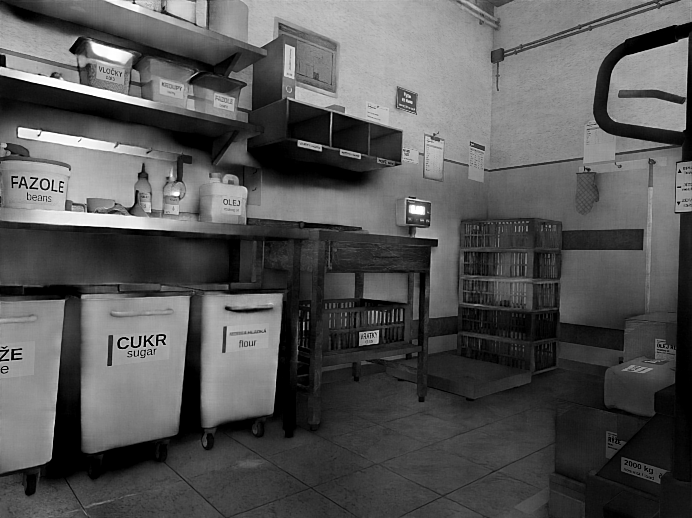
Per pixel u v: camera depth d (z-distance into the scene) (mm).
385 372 3237
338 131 2807
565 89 3559
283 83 2330
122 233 2021
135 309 1613
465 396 2594
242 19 2237
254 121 2494
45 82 1701
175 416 1725
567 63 3552
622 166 3242
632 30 3227
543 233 3335
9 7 1871
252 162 2575
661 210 3077
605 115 1041
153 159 2238
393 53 3257
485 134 3980
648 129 975
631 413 1297
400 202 3202
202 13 2378
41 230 1954
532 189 3736
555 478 1407
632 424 1270
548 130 3650
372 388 2830
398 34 3285
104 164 2102
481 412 2440
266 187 2634
